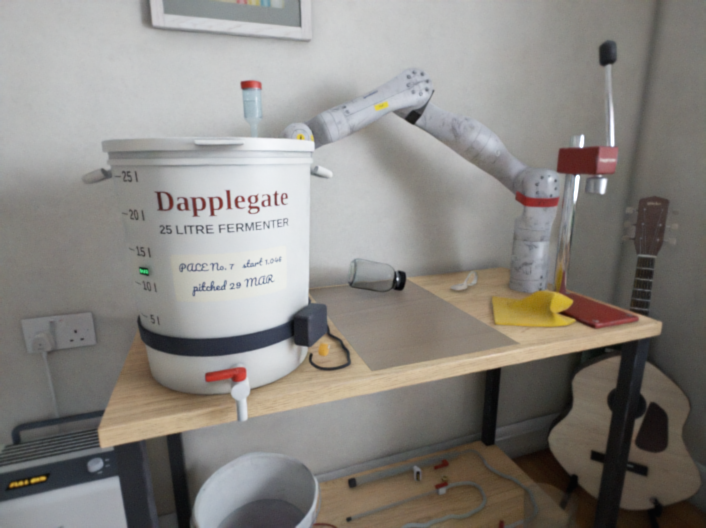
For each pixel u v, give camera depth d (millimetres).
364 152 1165
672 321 1435
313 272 1195
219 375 568
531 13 1241
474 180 1305
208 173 544
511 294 1106
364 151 1164
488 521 1183
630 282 1568
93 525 846
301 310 684
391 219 1240
